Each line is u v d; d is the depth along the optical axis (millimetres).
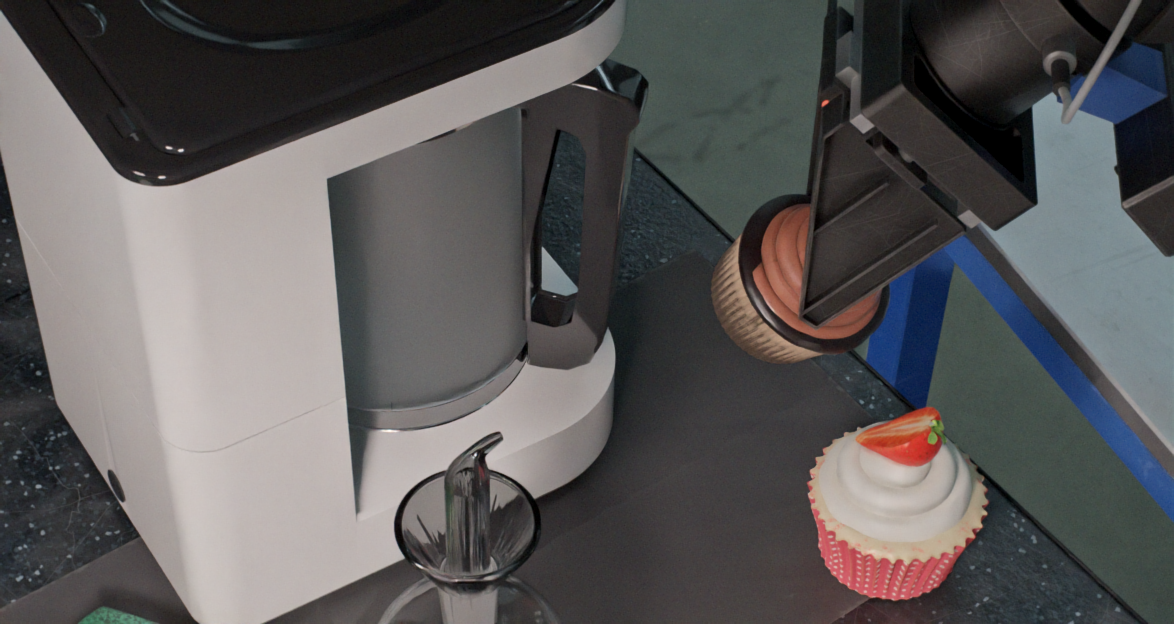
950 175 883
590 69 867
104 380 946
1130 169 881
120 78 818
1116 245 1213
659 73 2521
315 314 873
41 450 1047
